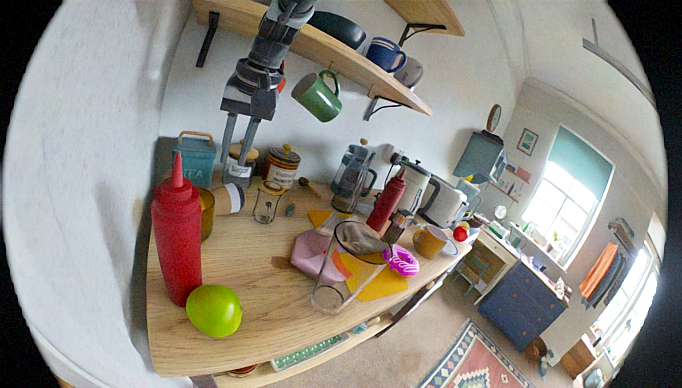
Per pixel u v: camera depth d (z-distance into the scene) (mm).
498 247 1670
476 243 2197
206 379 222
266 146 600
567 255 1288
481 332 1406
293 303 296
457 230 817
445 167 1368
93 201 98
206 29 321
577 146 1171
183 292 188
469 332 1384
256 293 284
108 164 129
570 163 1276
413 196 701
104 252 115
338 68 494
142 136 252
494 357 1115
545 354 947
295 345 233
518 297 1389
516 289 1428
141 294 225
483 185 2202
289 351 228
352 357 975
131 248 213
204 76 390
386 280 426
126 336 113
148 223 353
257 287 294
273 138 598
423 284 475
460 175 1447
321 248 439
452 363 1045
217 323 172
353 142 780
